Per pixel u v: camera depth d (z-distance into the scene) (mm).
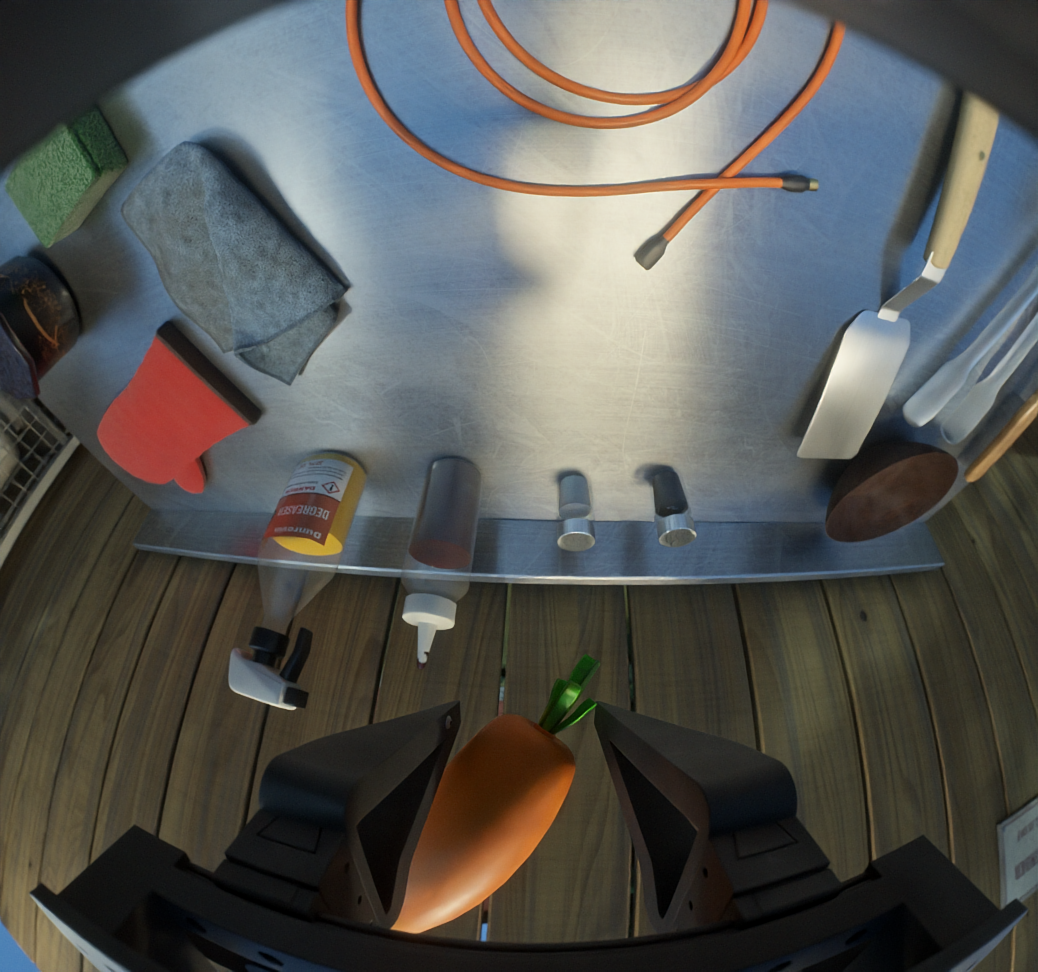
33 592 465
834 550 412
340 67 116
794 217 166
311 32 96
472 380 305
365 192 180
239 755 335
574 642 412
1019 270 121
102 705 349
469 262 222
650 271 217
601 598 441
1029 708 236
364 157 162
